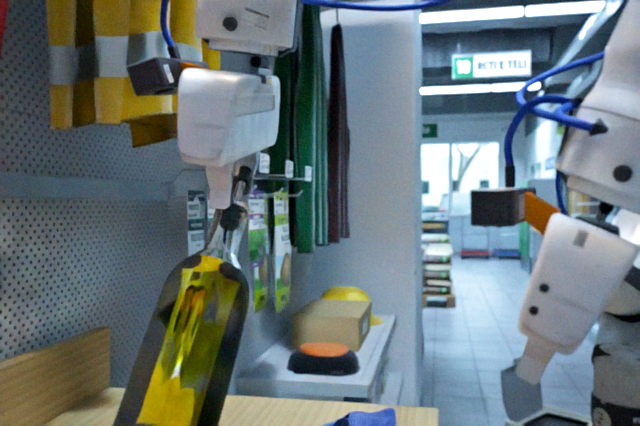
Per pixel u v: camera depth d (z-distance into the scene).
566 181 0.428
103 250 1.003
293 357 1.696
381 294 2.743
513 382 2.239
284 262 1.470
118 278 1.050
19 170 0.804
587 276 0.344
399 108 2.712
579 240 0.352
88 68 0.807
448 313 6.320
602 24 4.359
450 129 13.407
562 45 9.082
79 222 0.937
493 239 13.257
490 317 6.085
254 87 0.494
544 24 7.858
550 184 9.534
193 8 0.885
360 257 2.760
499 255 12.181
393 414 0.687
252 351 1.797
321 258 2.798
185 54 0.875
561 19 7.745
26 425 0.775
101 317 0.997
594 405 0.928
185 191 1.216
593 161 0.392
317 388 1.592
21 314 0.807
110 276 1.025
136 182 1.020
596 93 0.405
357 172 2.756
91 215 0.969
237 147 0.499
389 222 2.730
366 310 2.062
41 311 0.847
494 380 3.924
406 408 0.863
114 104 0.715
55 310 0.878
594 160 0.391
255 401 0.898
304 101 1.750
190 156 0.464
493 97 13.205
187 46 0.877
